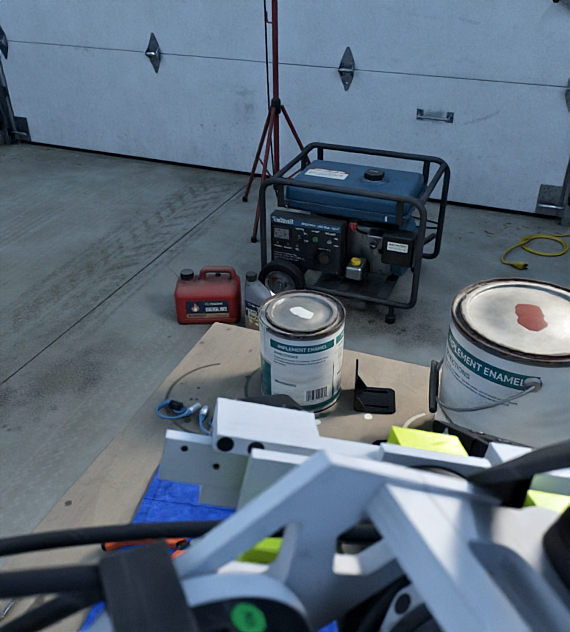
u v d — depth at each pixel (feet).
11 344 7.347
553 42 8.856
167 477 0.861
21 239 9.602
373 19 9.565
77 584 0.412
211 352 3.090
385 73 9.902
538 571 0.476
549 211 10.048
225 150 11.642
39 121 12.879
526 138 9.628
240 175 11.775
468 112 9.744
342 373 2.950
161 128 11.905
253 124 11.171
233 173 11.862
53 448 5.958
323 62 10.169
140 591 0.396
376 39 9.695
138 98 11.758
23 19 11.801
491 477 0.515
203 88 11.172
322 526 0.466
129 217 10.248
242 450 0.818
